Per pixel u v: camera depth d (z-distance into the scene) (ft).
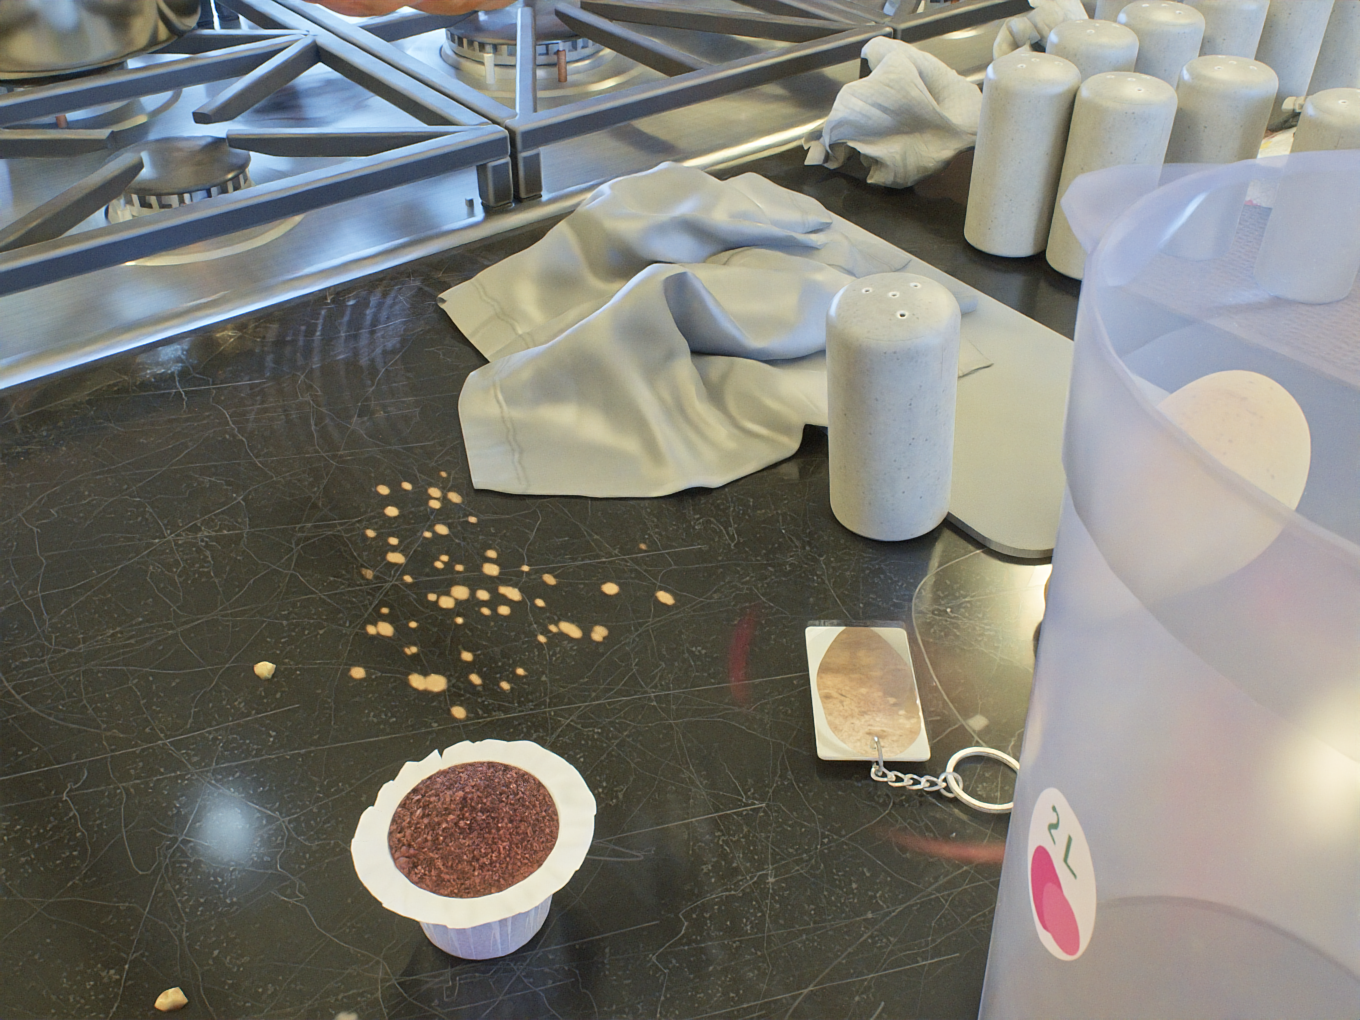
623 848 1.229
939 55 3.030
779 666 1.426
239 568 1.550
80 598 1.504
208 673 1.409
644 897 1.185
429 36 3.070
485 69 2.802
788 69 2.594
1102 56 2.166
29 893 1.182
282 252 2.186
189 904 1.174
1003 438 1.763
